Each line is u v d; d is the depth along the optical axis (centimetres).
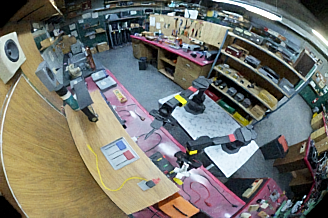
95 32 275.5
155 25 223.0
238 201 49.9
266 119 198.4
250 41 87.1
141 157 40.3
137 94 218.2
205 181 63.5
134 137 74.6
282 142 113.9
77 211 17.4
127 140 44.1
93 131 45.2
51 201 12.2
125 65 282.0
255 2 101.9
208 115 103.4
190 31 173.6
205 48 175.1
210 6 339.2
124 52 336.8
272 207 36.7
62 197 18.5
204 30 134.2
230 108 183.1
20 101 25.2
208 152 82.1
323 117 123.4
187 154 49.7
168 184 34.3
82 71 130.4
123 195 30.2
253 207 42.8
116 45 362.1
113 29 286.6
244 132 51.1
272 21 183.8
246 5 69.4
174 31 199.7
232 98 166.5
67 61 155.6
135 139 73.9
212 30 124.7
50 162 28.7
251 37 82.7
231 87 167.5
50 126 46.2
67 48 177.8
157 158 69.0
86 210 21.7
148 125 88.6
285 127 186.6
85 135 43.6
